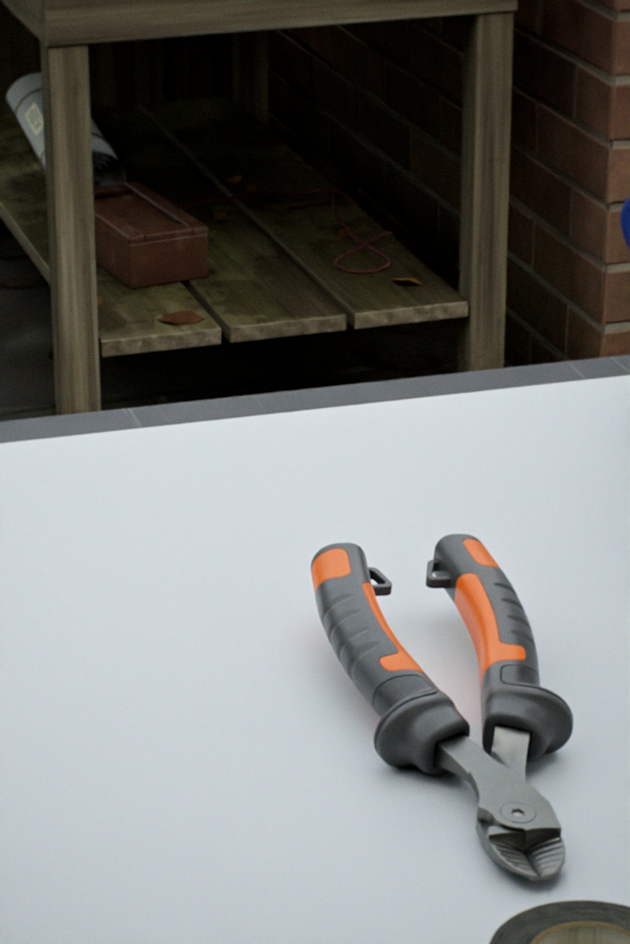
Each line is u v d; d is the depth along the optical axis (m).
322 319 3.034
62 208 2.885
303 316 3.035
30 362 3.471
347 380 3.407
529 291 3.333
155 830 0.796
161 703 0.871
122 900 0.760
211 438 1.086
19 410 3.321
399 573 0.965
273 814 0.804
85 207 2.893
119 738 0.849
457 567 0.906
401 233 3.773
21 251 3.905
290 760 0.836
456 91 3.492
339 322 3.042
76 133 2.858
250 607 0.939
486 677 0.845
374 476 1.049
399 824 0.799
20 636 0.918
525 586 0.954
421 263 3.212
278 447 1.077
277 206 3.432
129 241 3.100
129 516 1.013
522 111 3.279
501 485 1.040
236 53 3.902
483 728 0.827
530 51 3.232
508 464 1.060
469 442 1.082
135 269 3.116
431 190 3.641
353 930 0.745
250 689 0.880
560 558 0.976
